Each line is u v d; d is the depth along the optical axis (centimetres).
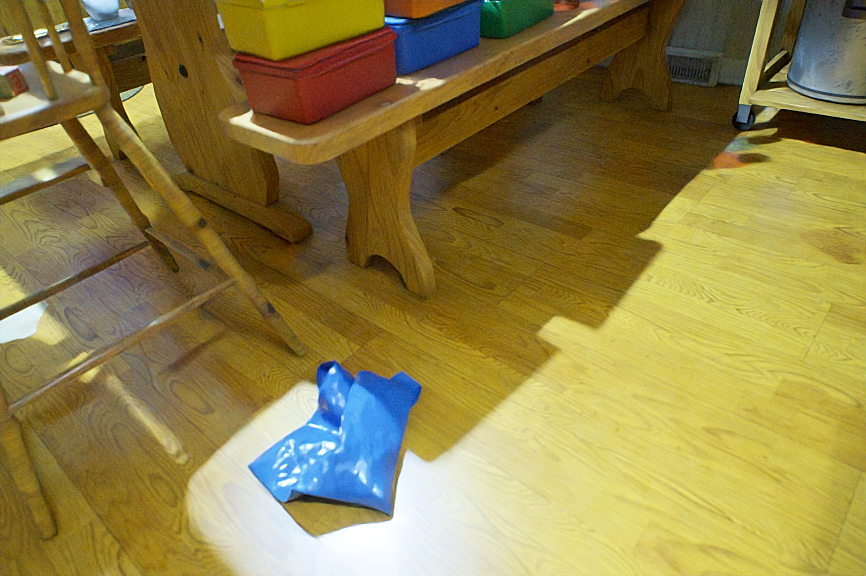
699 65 216.0
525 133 194.4
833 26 151.2
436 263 138.3
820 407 95.3
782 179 155.1
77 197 185.8
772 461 88.2
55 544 87.9
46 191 191.7
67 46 165.3
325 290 133.6
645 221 144.7
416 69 110.9
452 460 93.5
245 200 158.1
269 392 109.3
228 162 154.9
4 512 93.2
